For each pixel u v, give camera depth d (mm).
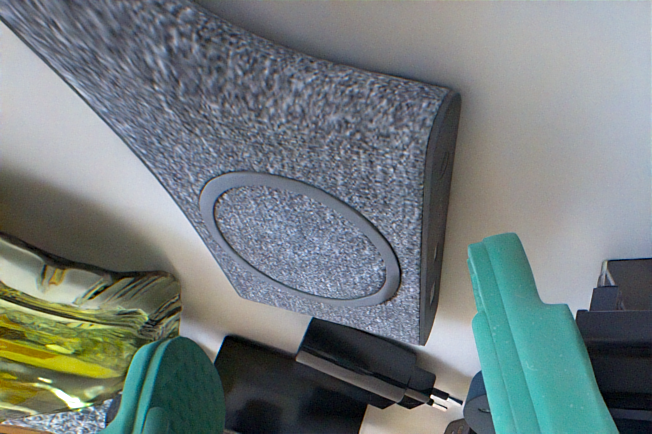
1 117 125
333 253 120
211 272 189
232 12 76
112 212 154
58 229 181
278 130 77
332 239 113
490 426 240
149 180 130
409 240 108
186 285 209
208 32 70
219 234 117
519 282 83
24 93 113
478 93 83
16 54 103
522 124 89
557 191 107
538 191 109
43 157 135
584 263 133
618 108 79
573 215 114
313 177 90
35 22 72
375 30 72
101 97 80
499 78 78
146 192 137
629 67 69
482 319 80
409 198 93
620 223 113
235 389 260
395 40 73
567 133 89
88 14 69
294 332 242
